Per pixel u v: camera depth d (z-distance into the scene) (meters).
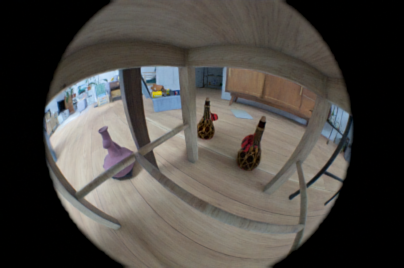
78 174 0.194
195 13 0.051
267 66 0.125
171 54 0.170
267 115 1.098
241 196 0.279
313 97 0.515
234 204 0.255
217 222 0.203
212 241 0.143
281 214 0.162
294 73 0.096
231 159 0.453
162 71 1.364
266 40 0.079
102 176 0.110
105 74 2.926
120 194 0.238
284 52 0.086
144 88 0.830
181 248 0.117
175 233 0.164
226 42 0.135
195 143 0.382
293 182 0.266
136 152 0.185
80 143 0.413
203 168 0.407
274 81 0.821
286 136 0.640
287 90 0.755
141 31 0.071
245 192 0.292
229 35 0.102
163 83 1.480
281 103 0.869
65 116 1.151
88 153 0.360
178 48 0.177
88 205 0.059
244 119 0.912
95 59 0.053
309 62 0.054
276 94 0.870
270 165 0.394
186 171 0.390
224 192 0.302
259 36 0.076
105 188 0.230
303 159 0.141
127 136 0.589
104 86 1.635
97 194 0.184
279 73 0.117
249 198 0.266
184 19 0.063
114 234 0.079
